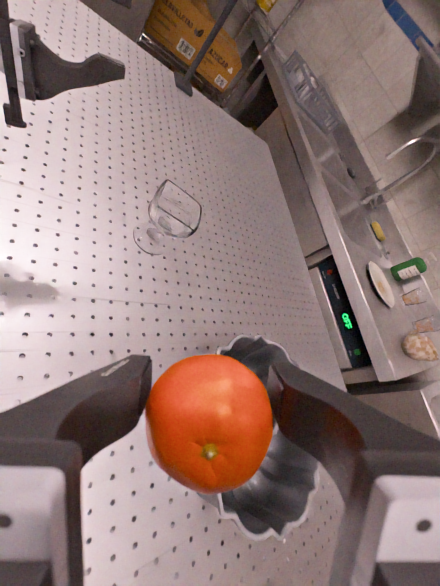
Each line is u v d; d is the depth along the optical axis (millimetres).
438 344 1187
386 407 1021
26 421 65
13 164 374
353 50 1736
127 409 91
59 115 461
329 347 777
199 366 99
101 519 287
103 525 286
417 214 1333
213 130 829
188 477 89
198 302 505
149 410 95
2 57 189
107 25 668
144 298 430
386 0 1560
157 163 586
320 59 1803
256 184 883
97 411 83
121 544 290
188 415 87
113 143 520
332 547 487
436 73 1101
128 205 484
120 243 441
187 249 542
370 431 72
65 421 68
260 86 1523
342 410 81
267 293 672
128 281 423
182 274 506
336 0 1525
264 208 857
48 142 428
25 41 175
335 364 761
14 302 312
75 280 369
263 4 1250
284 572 404
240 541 378
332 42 1720
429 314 1227
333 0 1523
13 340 297
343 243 961
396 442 68
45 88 202
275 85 1351
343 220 1479
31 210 366
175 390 92
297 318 721
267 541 406
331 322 995
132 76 653
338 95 1778
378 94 1569
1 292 308
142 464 334
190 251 545
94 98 534
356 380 886
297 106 1395
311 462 414
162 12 1204
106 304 385
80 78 206
